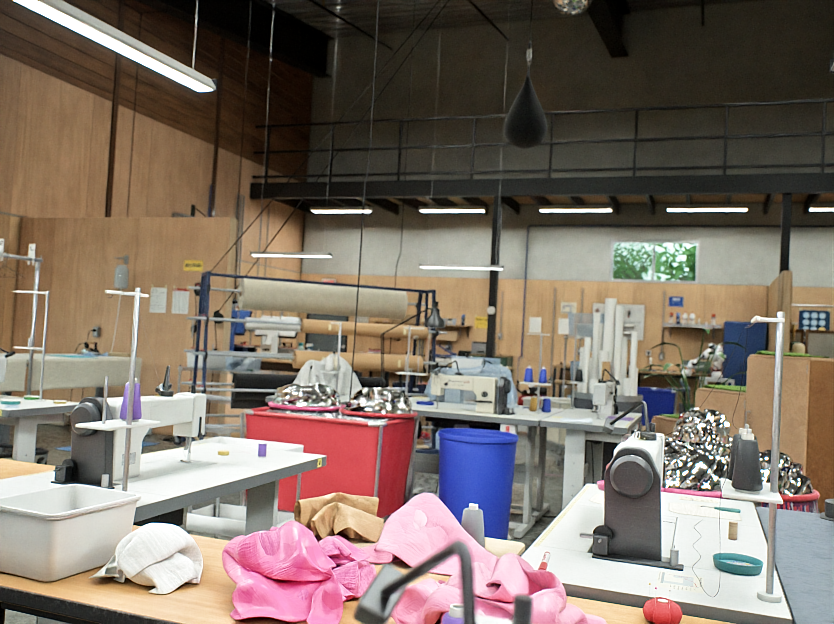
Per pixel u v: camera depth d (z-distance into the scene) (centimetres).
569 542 190.1
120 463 234.5
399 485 476.1
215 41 1326.7
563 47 1474.0
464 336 1512.3
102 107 1088.9
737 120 1363.6
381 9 1428.2
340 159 1622.2
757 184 1152.2
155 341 890.4
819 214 1312.9
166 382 259.8
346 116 1622.1
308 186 1406.0
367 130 1604.3
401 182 1344.9
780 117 1340.4
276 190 1428.0
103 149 1094.0
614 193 1221.9
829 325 1298.9
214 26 1254.0
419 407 539.8
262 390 687.8
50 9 261.7
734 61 1369.8
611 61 1442.3
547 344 1457.0
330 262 1619.0
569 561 173.3
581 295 1439.9
